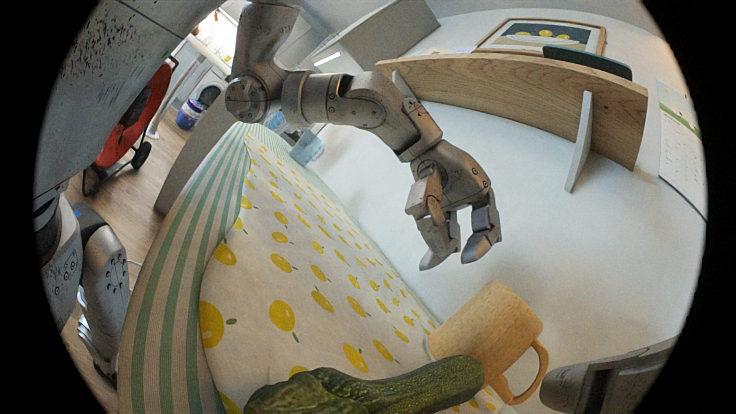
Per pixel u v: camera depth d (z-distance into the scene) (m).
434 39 1.098
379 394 0.052
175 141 1.622
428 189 0.210
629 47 0.214
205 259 0.082
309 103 0.212
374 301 0.201
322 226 0.284
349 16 2.148
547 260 0.281
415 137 0.229
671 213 0.106
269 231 0.158
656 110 0.151
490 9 0.943
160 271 0.055
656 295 0.092
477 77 0.444
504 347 0.136
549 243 0.291
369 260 0.324
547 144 0.375
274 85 0.216
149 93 0.630
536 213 0.333
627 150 0.196
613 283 0.176
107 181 0.608
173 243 0.070
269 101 0.216
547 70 0.263
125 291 0.151
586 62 0.229
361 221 0.613
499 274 0.326
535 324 0.135
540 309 0.249
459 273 0.375
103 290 0.099
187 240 0.080
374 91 0.196
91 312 0.080
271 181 0.261
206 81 2.085
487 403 0.139
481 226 0.208
